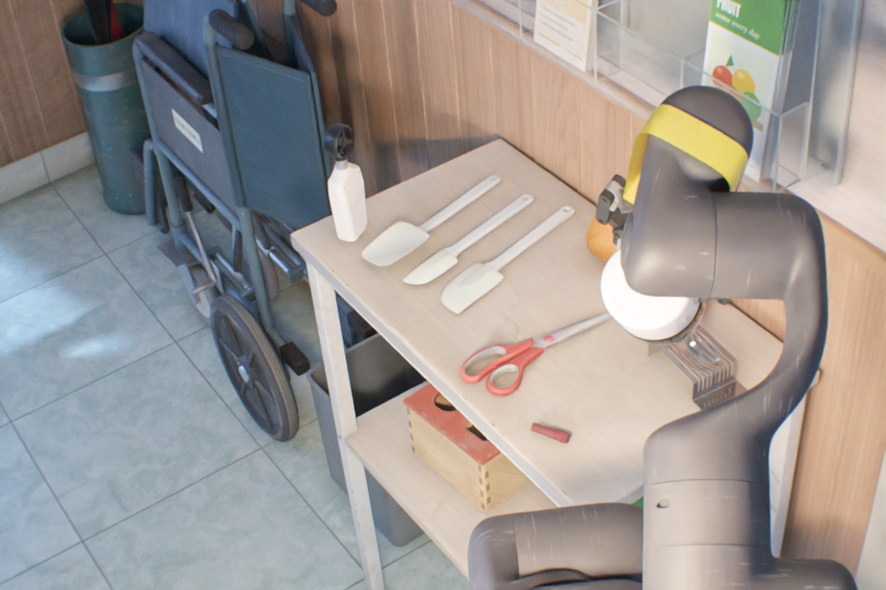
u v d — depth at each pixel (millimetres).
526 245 1734
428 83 2082
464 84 1985
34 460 2613
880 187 1341
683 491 830
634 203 921
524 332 1617
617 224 1151
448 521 1889
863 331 1447
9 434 2672
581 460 1450
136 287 3017
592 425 1489
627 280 912
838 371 1515
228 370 2683
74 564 2397
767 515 839
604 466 1441
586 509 1159
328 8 2051
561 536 1134
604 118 1708
